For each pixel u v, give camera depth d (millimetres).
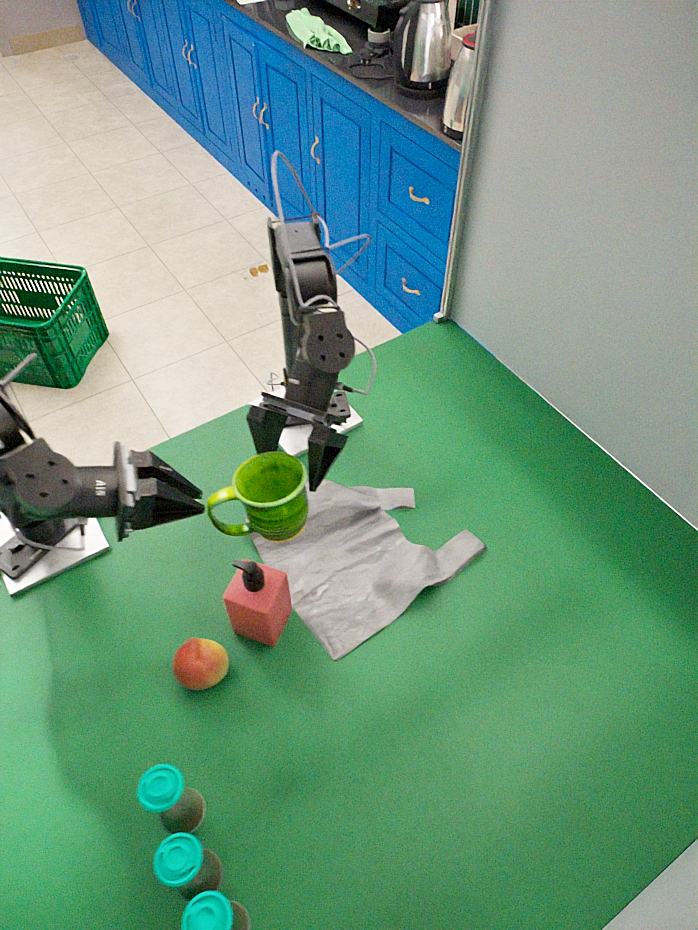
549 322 1339
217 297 2848
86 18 4481
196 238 3125
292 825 937
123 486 757
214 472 1331
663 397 1176
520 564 1199
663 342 1125
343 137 2437
